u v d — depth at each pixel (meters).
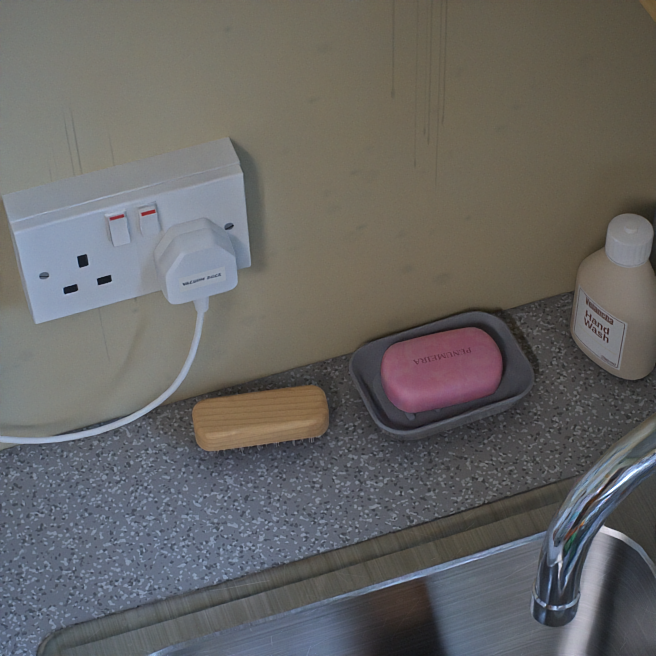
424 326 1.225
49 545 1.137
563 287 1.272
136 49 0.966
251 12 0.974
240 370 1.217
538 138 1.138
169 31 0.964
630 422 1.193
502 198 1.172
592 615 1.198
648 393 1.209
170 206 1.022
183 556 1.129
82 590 1.112
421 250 1.185
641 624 1.147
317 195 1.108
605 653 1.215
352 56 1.026
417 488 1.161
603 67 1.107
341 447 1.185
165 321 1.151
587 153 1.167
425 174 1.128
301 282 1.168
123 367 1.172
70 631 1.087
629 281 1.153
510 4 1.037
